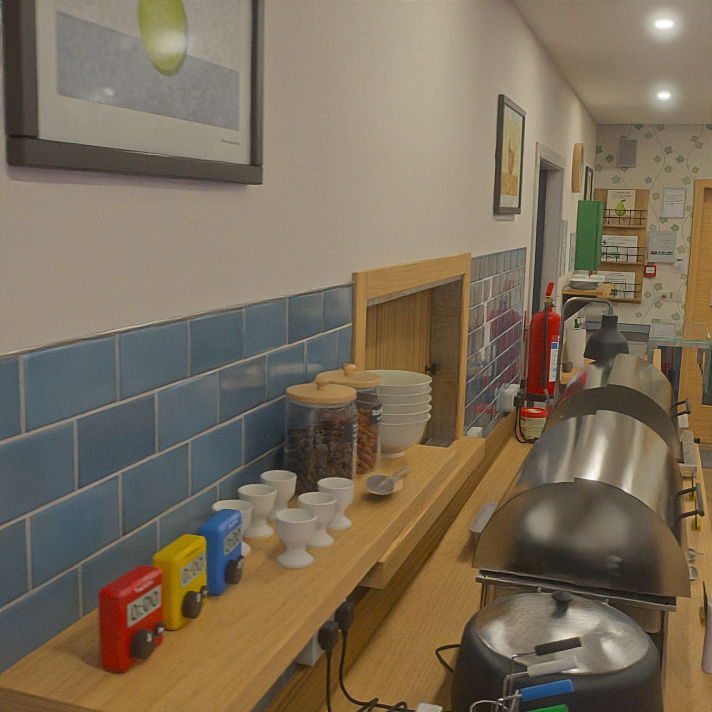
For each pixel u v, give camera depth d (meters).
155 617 0.843
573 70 4.424
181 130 1.015
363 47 1.618
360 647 1.821
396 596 2.066
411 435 1.514
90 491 0.911
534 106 3.689
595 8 3.085
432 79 2.098
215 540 0.959
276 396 1.349
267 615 0.931
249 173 1.169
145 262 0.987
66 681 0.789
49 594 0.858
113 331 0.926
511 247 3.385
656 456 1.914
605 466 1.673
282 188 1.324
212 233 1.129
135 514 0.995
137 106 0.927
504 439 3.454
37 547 0.836
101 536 0.935
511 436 3.627
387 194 1.826
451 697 1.388
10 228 0.776
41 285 0.822
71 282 0.864
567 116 4.897
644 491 1.619
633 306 7.069
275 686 1.431
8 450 0.788
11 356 0.785
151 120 0.954
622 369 2.734
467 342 2.694
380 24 1.701
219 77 1.090
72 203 0.856
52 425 0.847
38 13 0.770
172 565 0.874
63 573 0.880
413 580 2.198
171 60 0.983
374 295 1.754
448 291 2.583
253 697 0.811
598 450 1.778
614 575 1.588
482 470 3.036
